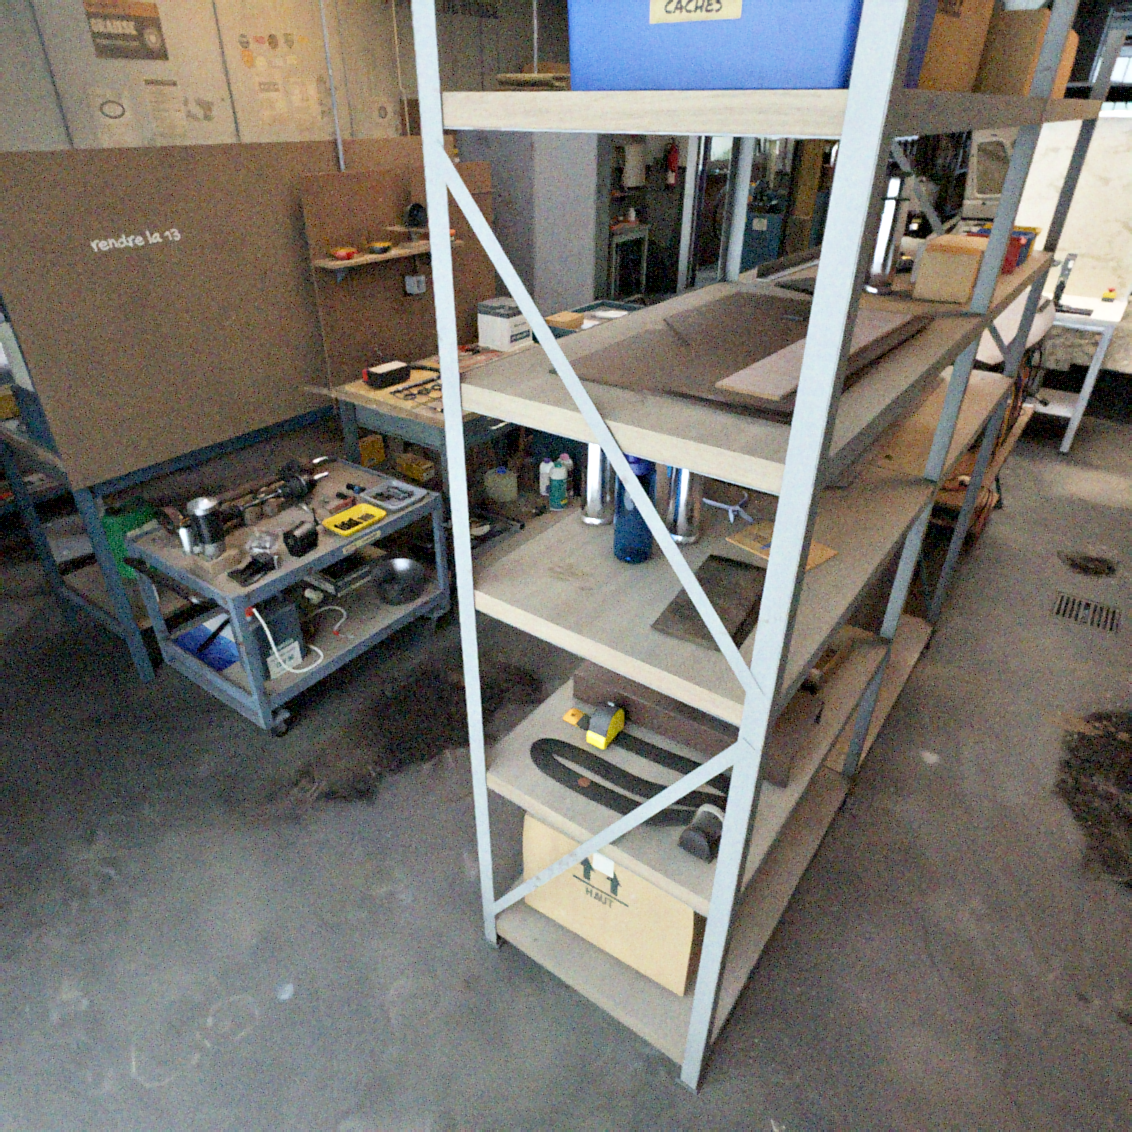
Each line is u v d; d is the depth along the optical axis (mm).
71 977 1860
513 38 6234
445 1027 1762
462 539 1323
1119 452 4710
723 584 1375
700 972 1445
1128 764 2475
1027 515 3980
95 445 2362
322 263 2701
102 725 2613
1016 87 1444
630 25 927
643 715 1709
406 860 2151
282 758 2484
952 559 2832
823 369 830
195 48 4348
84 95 3991
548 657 2943
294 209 2654
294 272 2729
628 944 1754
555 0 6480
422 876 2107
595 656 1252
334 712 2673
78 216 2135
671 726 1675
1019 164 1443
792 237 6411
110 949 1922
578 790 1564
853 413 1063
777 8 823
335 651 2638
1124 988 1846
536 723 1737
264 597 2268
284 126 4911
